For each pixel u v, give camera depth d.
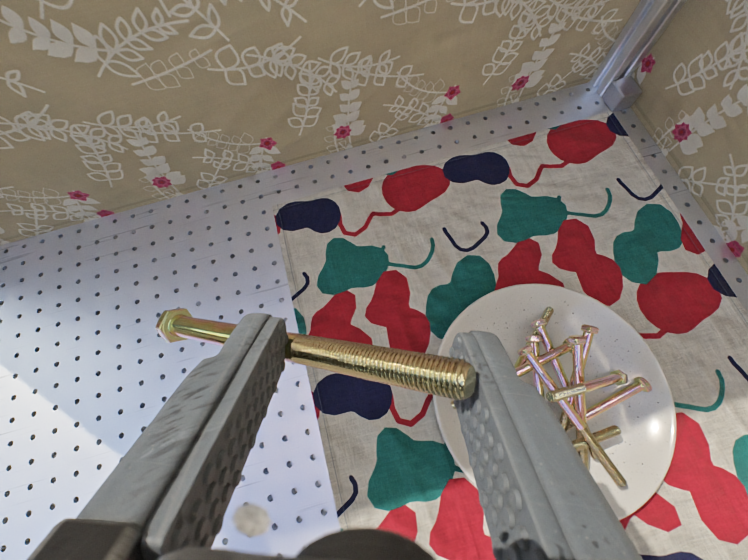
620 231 0.412
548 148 0.456
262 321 0.087
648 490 0.298
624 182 0.432
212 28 0.298
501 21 0.365
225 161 0.441
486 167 0.453
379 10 0.321
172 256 0.450
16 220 0.438
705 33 0.361
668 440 0.310
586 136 0.458
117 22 0.276
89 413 0.389
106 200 0.448
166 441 0.053
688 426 0.341
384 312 0.401
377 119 0.445
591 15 0.388
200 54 0.315
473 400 0.076
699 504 0.320
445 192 0.446
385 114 0.441
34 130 0.338
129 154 0.393
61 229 0.472
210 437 0.056
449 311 0.396
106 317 0.425
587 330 0.314
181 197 0.474
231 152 0.430
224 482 0.058
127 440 0.377
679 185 0.426
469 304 0.396
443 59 0.389
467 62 0.401
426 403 0.366
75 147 0.366
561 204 0.428
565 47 0.420
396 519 0.334
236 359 0.073
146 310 0.424
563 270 0.401
